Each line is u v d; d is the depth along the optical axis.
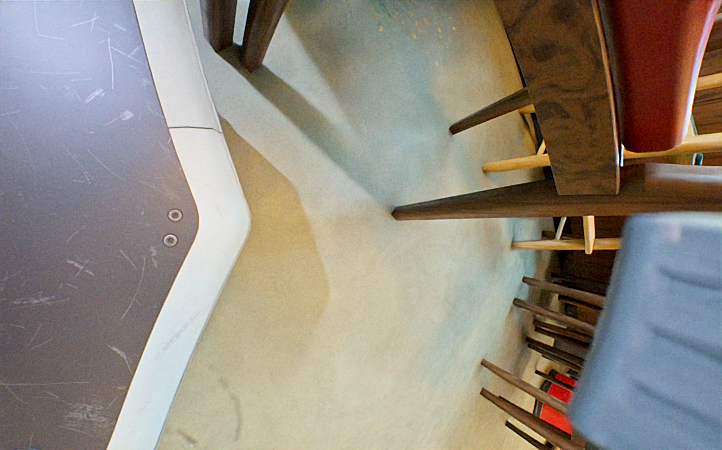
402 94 0.540
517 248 0.962
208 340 0.343
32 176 0.080
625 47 0.118
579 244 0.762
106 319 0.102
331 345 0.480
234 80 0.335
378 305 0.548
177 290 0.123
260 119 0.365
